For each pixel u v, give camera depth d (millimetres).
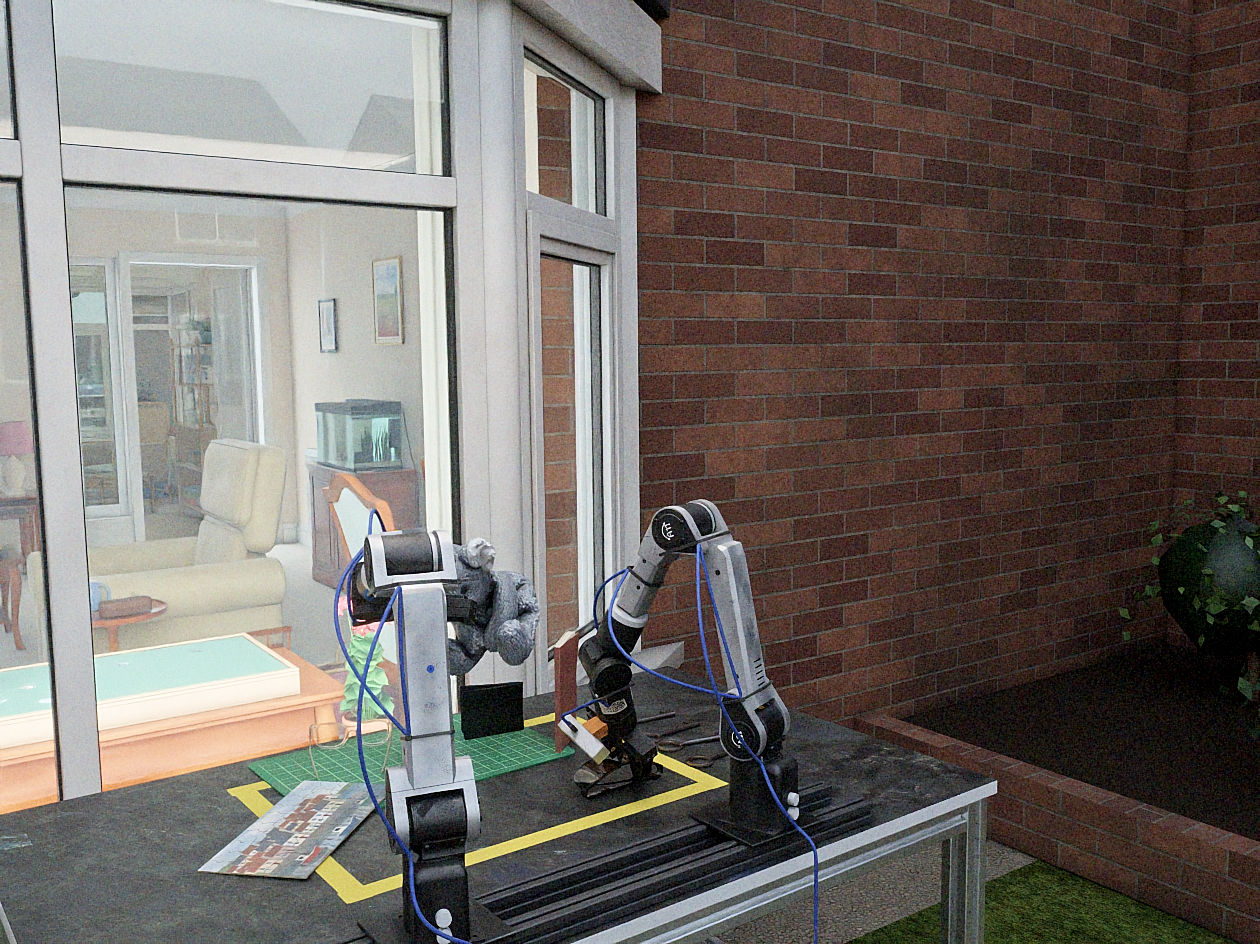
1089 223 4194
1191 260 4541
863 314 3558
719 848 1445
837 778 1755
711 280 3200
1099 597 4432
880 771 1782
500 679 2294
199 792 1727
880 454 3655
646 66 2909
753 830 1478
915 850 1651
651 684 2258
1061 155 4065
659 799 1680
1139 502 4538
